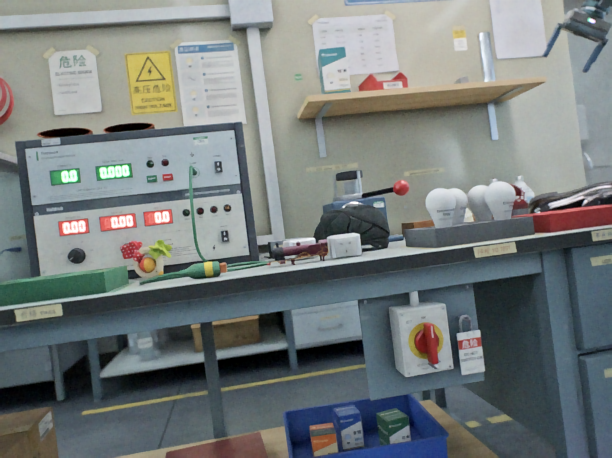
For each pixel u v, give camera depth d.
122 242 1.056
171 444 1.921
